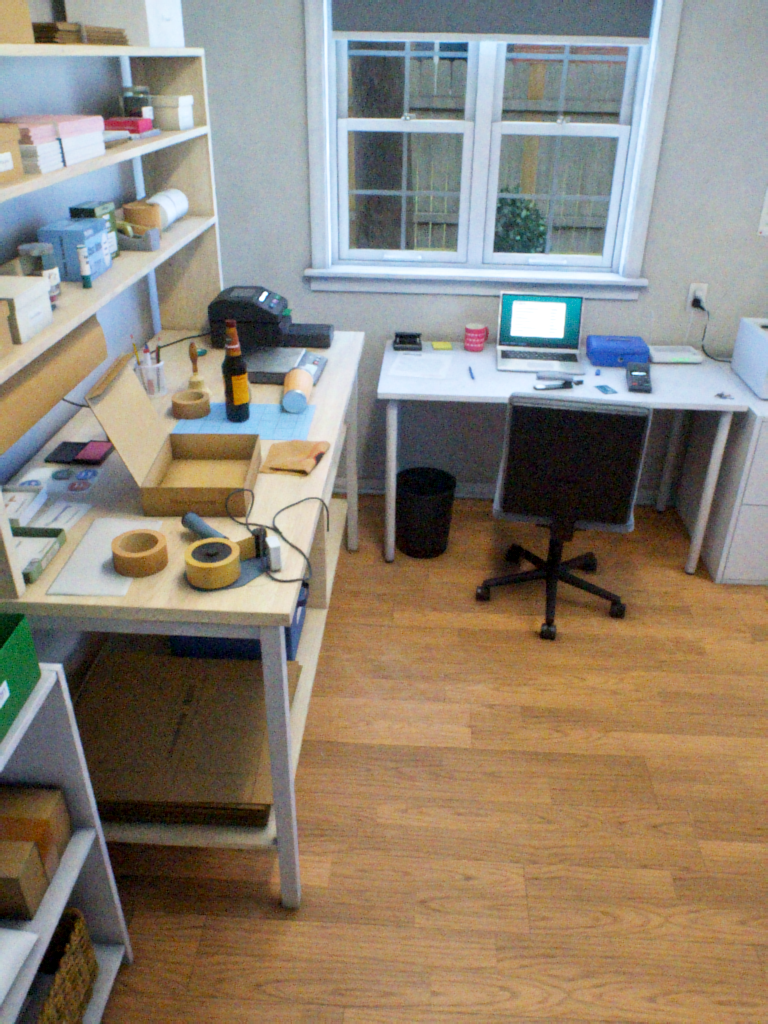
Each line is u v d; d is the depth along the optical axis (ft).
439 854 6.806
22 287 5.053
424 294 10.891
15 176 4.833
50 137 5.231
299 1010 5.665
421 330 11.135
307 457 6.604
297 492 6.140
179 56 8.231
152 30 6.833
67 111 7.164
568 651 9.162
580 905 6.409
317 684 8.621
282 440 6.953
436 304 10.949
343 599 9.967
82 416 7.343
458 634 9.401
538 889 6.529
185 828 6.123
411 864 6.717
